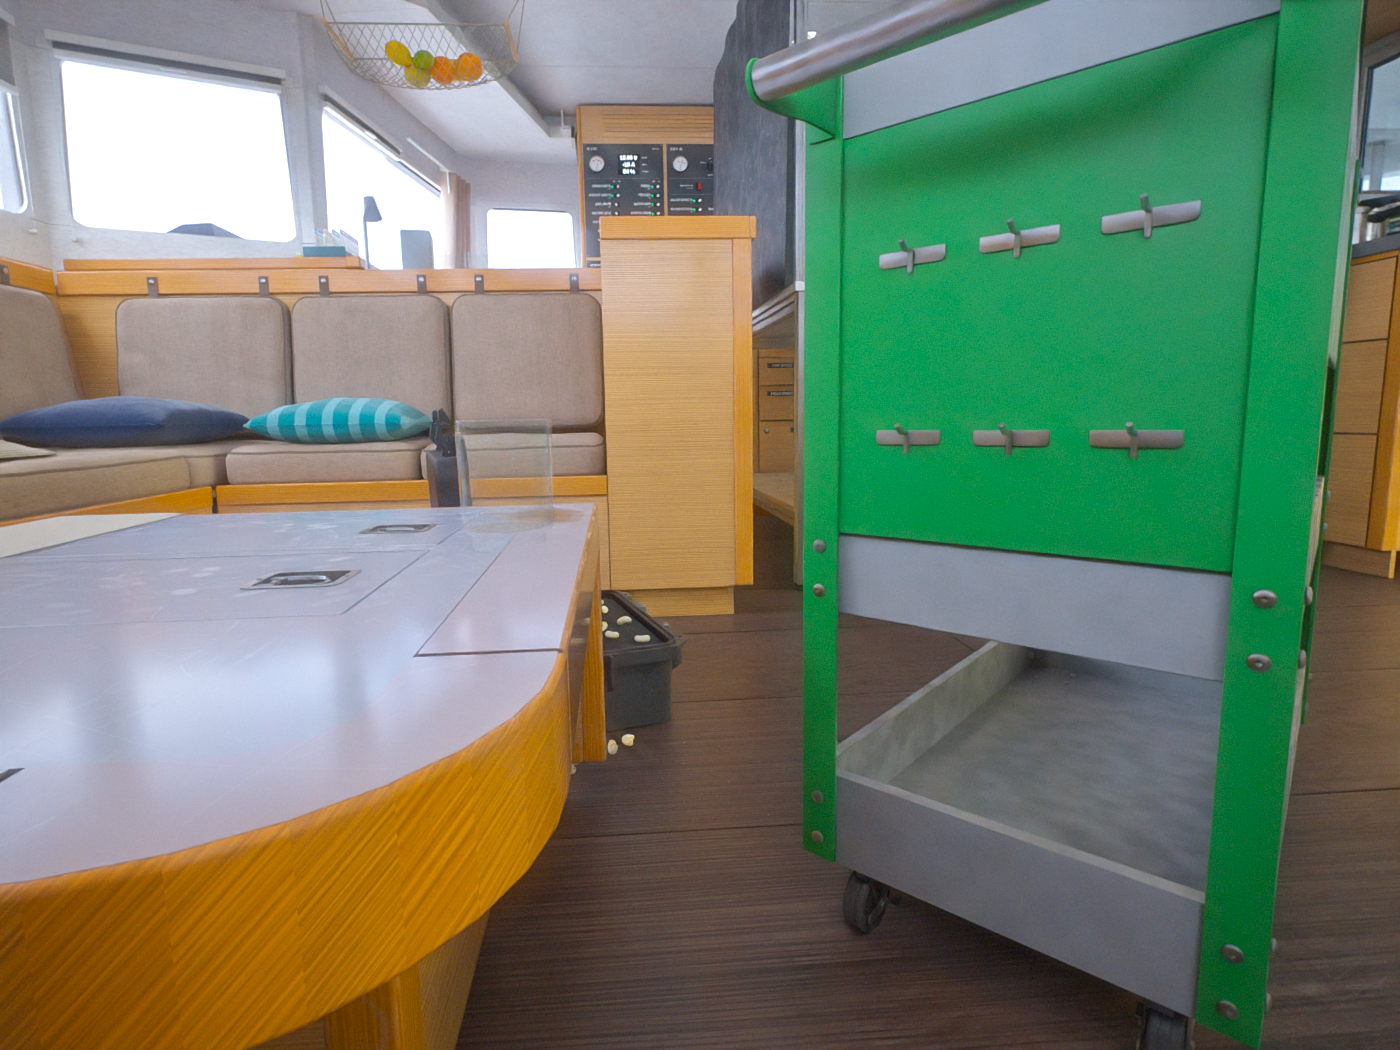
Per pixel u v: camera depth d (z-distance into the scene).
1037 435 0.536
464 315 2.118
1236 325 0.455
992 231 0.543
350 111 2.762
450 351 2.219
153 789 0.218
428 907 0.229
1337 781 0.973
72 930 0.177
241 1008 0.195
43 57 2.219
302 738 0.253
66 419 1.665
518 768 0.264
